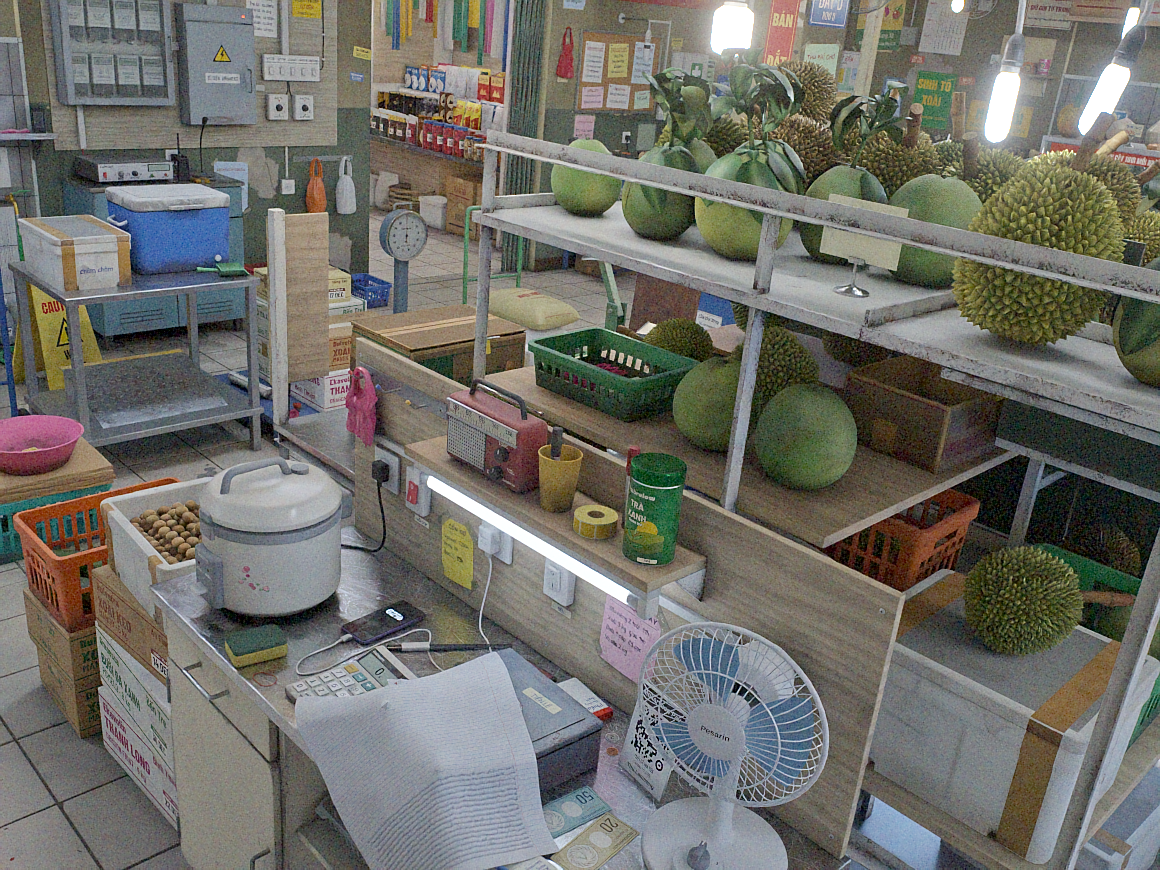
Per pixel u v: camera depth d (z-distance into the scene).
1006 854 1.508
